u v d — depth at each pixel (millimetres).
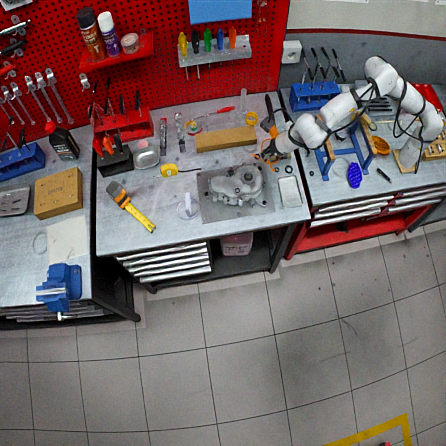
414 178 1383
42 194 1288
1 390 1818
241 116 1478
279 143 1149
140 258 1429
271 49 1301
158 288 2110
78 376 1892
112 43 1022
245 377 1904
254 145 1420
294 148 1115
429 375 1834
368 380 1861
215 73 1379
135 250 1273
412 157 1312
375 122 1487
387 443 1600
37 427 1742
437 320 1971
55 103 1308
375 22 1229
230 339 1990
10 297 1184
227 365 1933
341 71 1274
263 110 1490
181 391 1875
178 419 1810
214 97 1513
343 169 1398
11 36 936
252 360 1941
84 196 1347
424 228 2225
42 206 1268
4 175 1378
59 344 1964
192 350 1968
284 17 1156
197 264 1603
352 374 1883
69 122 1392
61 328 2005
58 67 1143
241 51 1219
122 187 1303
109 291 1654
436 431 1689
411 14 1179
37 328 1998
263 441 1754
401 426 1725
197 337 1996
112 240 1274
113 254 1276
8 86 1165
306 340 1976
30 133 1468
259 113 1484
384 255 2160
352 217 1583
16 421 1746
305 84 1435
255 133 1401
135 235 1281
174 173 1359
